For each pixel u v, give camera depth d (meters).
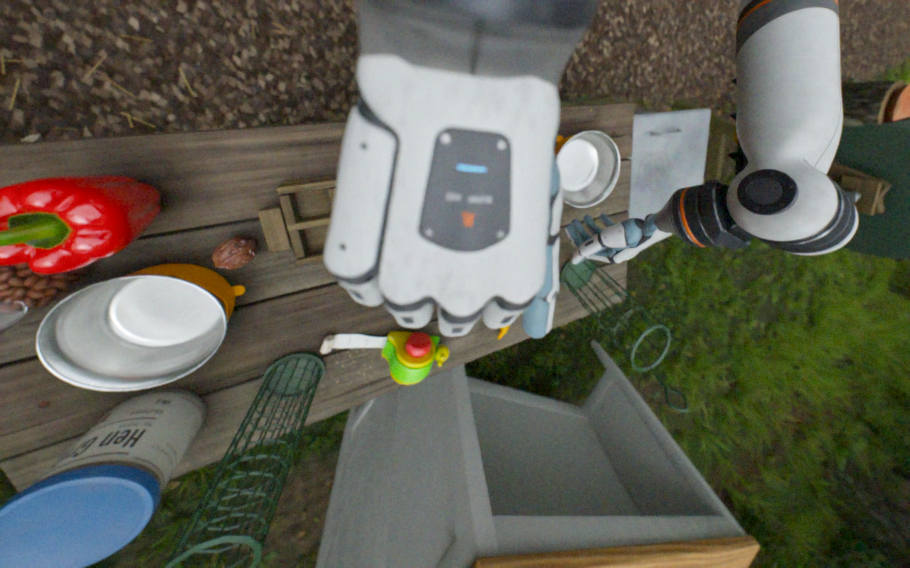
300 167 0.359
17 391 0.302
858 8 2.114
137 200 0.268
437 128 0.076
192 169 0.320
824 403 3.423
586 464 1.204
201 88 0.831
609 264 0.615
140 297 0.319
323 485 1.244
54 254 0.232
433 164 0.079
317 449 1.166
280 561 1.237
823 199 0.183
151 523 1.015
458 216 0.085
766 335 2.631
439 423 0.692
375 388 0.461
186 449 0.340
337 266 0.085
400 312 0.096
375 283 0.101
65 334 0.279
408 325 0.126
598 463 1.255
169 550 1.056
